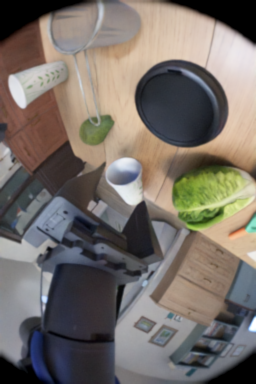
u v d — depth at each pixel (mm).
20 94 163
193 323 1252
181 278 1250
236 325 949
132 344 1136
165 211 1951
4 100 561
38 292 1791
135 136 241
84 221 85
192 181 167
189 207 172
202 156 185
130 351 1066
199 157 190
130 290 2413
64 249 77
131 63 123
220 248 1406
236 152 138
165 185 301
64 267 85
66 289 71
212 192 150
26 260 2462
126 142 269
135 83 150
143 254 130
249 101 77
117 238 93
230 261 1311
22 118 824
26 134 965
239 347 699
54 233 95
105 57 127
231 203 140
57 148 1446
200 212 173
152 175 303
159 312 1395
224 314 1222
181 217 198
